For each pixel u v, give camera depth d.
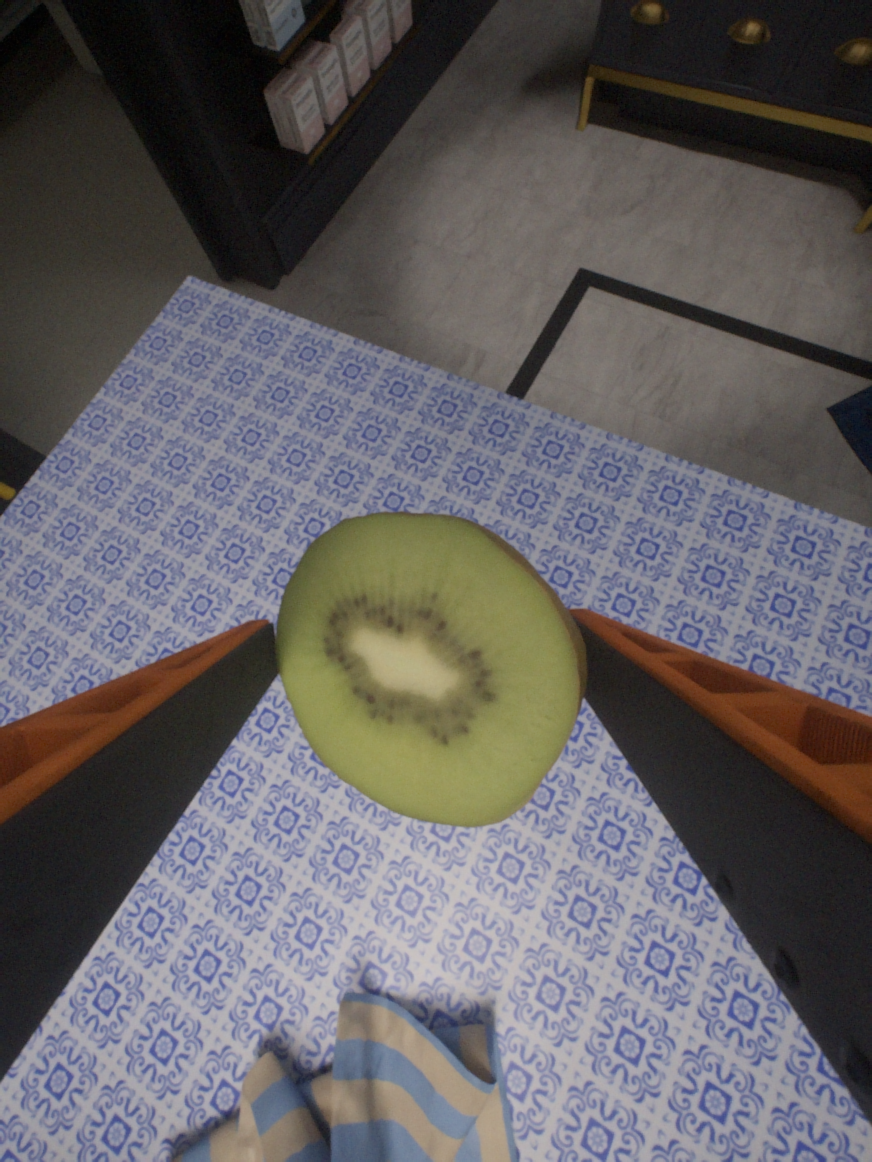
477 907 0.367
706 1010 0.335
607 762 0.386
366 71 1.427
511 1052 0.339
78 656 0.458
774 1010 0.332
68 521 0.503
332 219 1.847
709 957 0.344
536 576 0.073
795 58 1.426
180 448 0.515
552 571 0.436
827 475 1.365
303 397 0.519
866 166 1.626
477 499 0.464
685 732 0.051
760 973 0.338
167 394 0.538
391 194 1.854
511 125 1.898
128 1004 0.371
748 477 1.387
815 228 1.613
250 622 0.096
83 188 2.042
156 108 1.299
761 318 1.534
